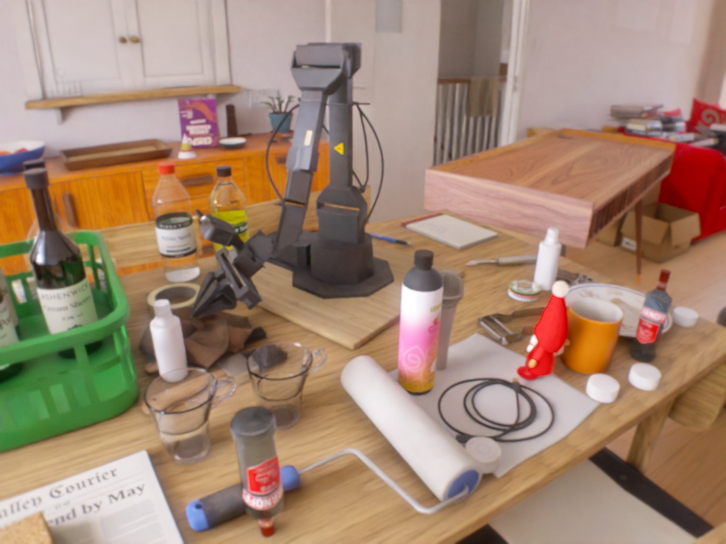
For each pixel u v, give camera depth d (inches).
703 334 33.16
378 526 20.06
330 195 37.90
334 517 20.47
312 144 31.90
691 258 119.52
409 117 112.73
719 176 117.26
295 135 32.48
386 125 108.88
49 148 82.17
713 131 140.36
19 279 33.88
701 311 95.08
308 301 36.83
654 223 114.45
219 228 29.47
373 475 22.58
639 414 26.08
